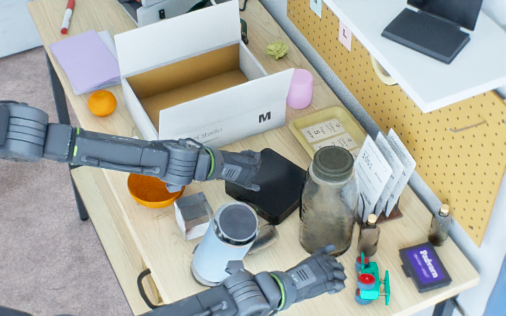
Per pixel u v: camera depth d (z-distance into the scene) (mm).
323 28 1941
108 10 2241
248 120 1862
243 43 2001
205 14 1926
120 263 2419
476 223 1575
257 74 1963
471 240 1648
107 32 2151
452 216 1652
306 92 1930
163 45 1922
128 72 1921
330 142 1879
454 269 1635
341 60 1905
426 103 1212
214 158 1593
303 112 1955
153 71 1945
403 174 1673
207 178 1606
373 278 1560
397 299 1588
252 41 2141
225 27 1970
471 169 1537
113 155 1512
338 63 1924
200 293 1284
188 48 1957
